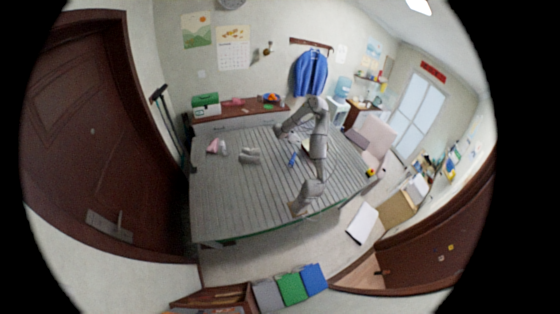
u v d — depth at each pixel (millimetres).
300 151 1236
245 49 1268
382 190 1727
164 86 584
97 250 166
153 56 886
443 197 407
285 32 1200
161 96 570
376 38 1280
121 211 480
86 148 333
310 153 643
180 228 1338
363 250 1126
